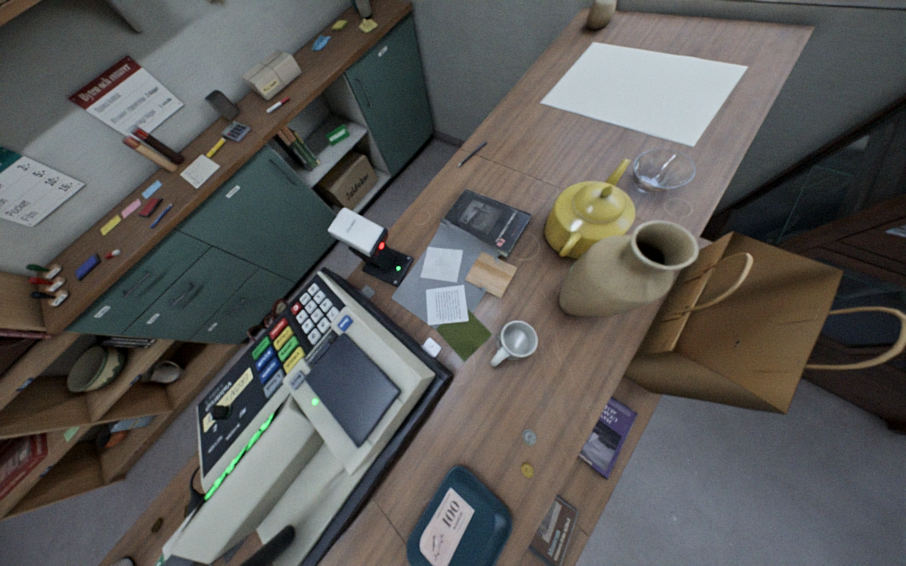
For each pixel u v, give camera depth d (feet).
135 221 3.439
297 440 1.092
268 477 1.059
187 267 3.767
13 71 2.646
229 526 1.019
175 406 5.121
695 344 1.891
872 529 2.841
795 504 3.035
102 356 4.397
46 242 3.418
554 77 2.615
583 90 2.450
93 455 5.043
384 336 1.280
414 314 1.927
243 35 3.827
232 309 4.750
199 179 3.489
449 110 5.810
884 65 2.121
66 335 3.319
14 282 3.241
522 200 2.114
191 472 1.834
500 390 1.597
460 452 1.515
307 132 5.309
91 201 3.534
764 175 3.168
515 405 1.547
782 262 1.428
